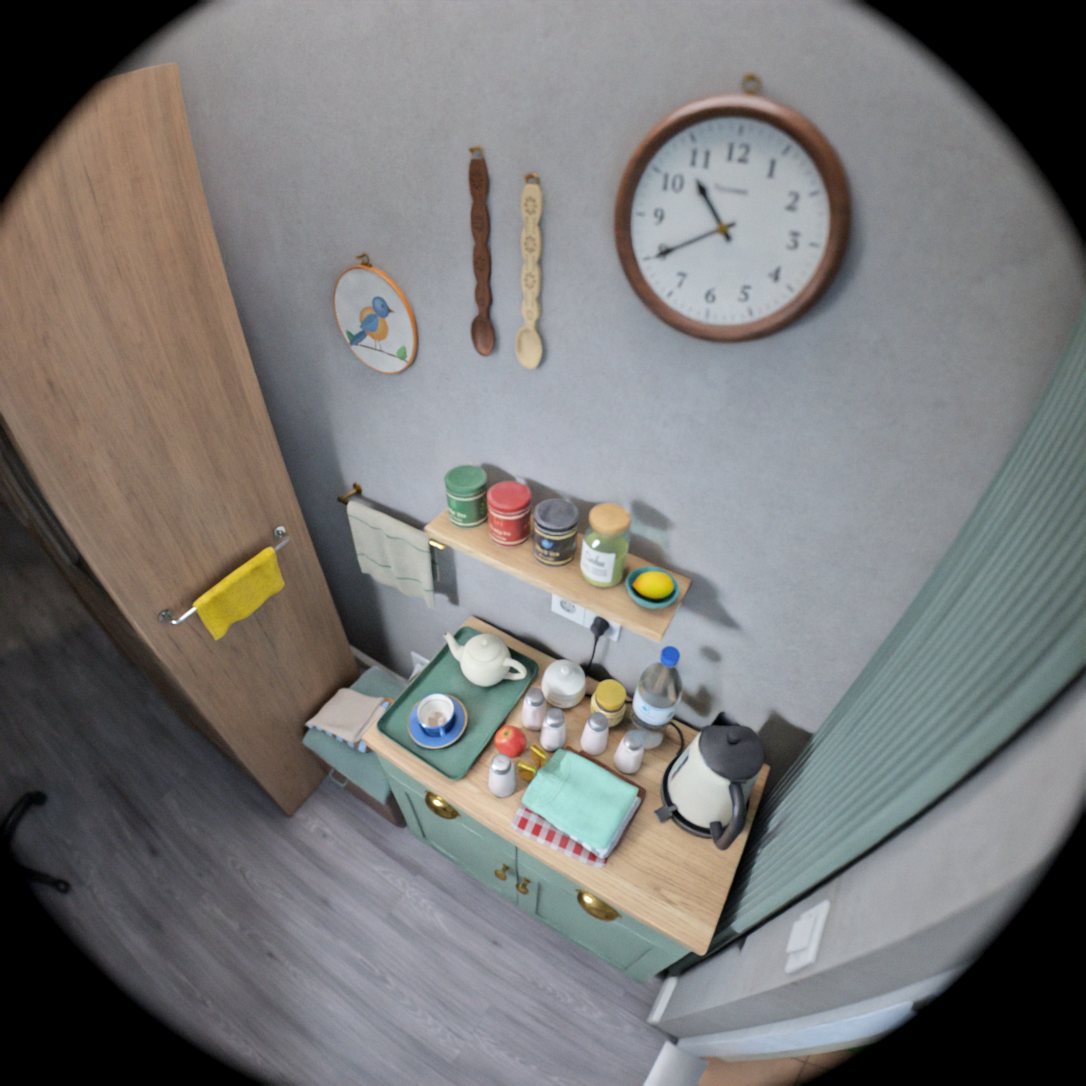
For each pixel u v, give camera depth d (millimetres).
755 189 559
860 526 738
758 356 684
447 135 724
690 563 946
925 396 600
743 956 877
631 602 920
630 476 907
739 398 730
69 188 650
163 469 961
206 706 1245
